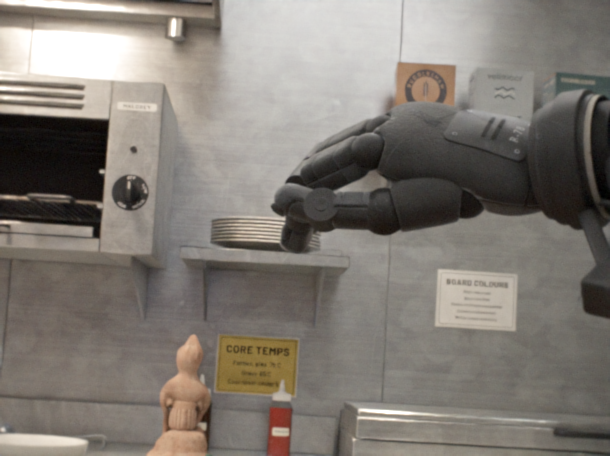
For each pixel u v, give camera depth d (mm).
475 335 2994
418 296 2999
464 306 2998
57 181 2968
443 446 2539
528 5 3101
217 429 2904
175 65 3041
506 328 2996
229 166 3017
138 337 2957
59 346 2946
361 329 2983
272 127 3033
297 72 3053
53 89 2562
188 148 3017
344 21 3074
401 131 538
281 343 2967
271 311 2979
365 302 2992
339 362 2971
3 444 2198
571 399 2986
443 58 3074
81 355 2945
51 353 2943
